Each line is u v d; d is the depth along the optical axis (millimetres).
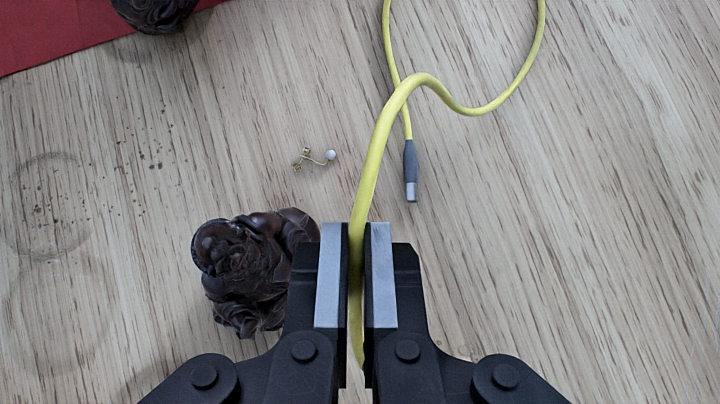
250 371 108
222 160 328
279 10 344
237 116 333
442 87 198
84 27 357
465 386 105
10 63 358
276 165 324
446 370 108
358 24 336
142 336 311
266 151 326
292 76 334
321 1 342
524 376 102
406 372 102
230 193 323
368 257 129
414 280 128
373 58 331
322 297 118
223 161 328
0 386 314
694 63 308
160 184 329
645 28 315
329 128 325
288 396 98
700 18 314
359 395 290
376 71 329
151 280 317
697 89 305
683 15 315
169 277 317
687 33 312
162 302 313
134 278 318
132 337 311
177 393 98
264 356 111
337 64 333
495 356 105
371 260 128
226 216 320
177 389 99
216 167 328
